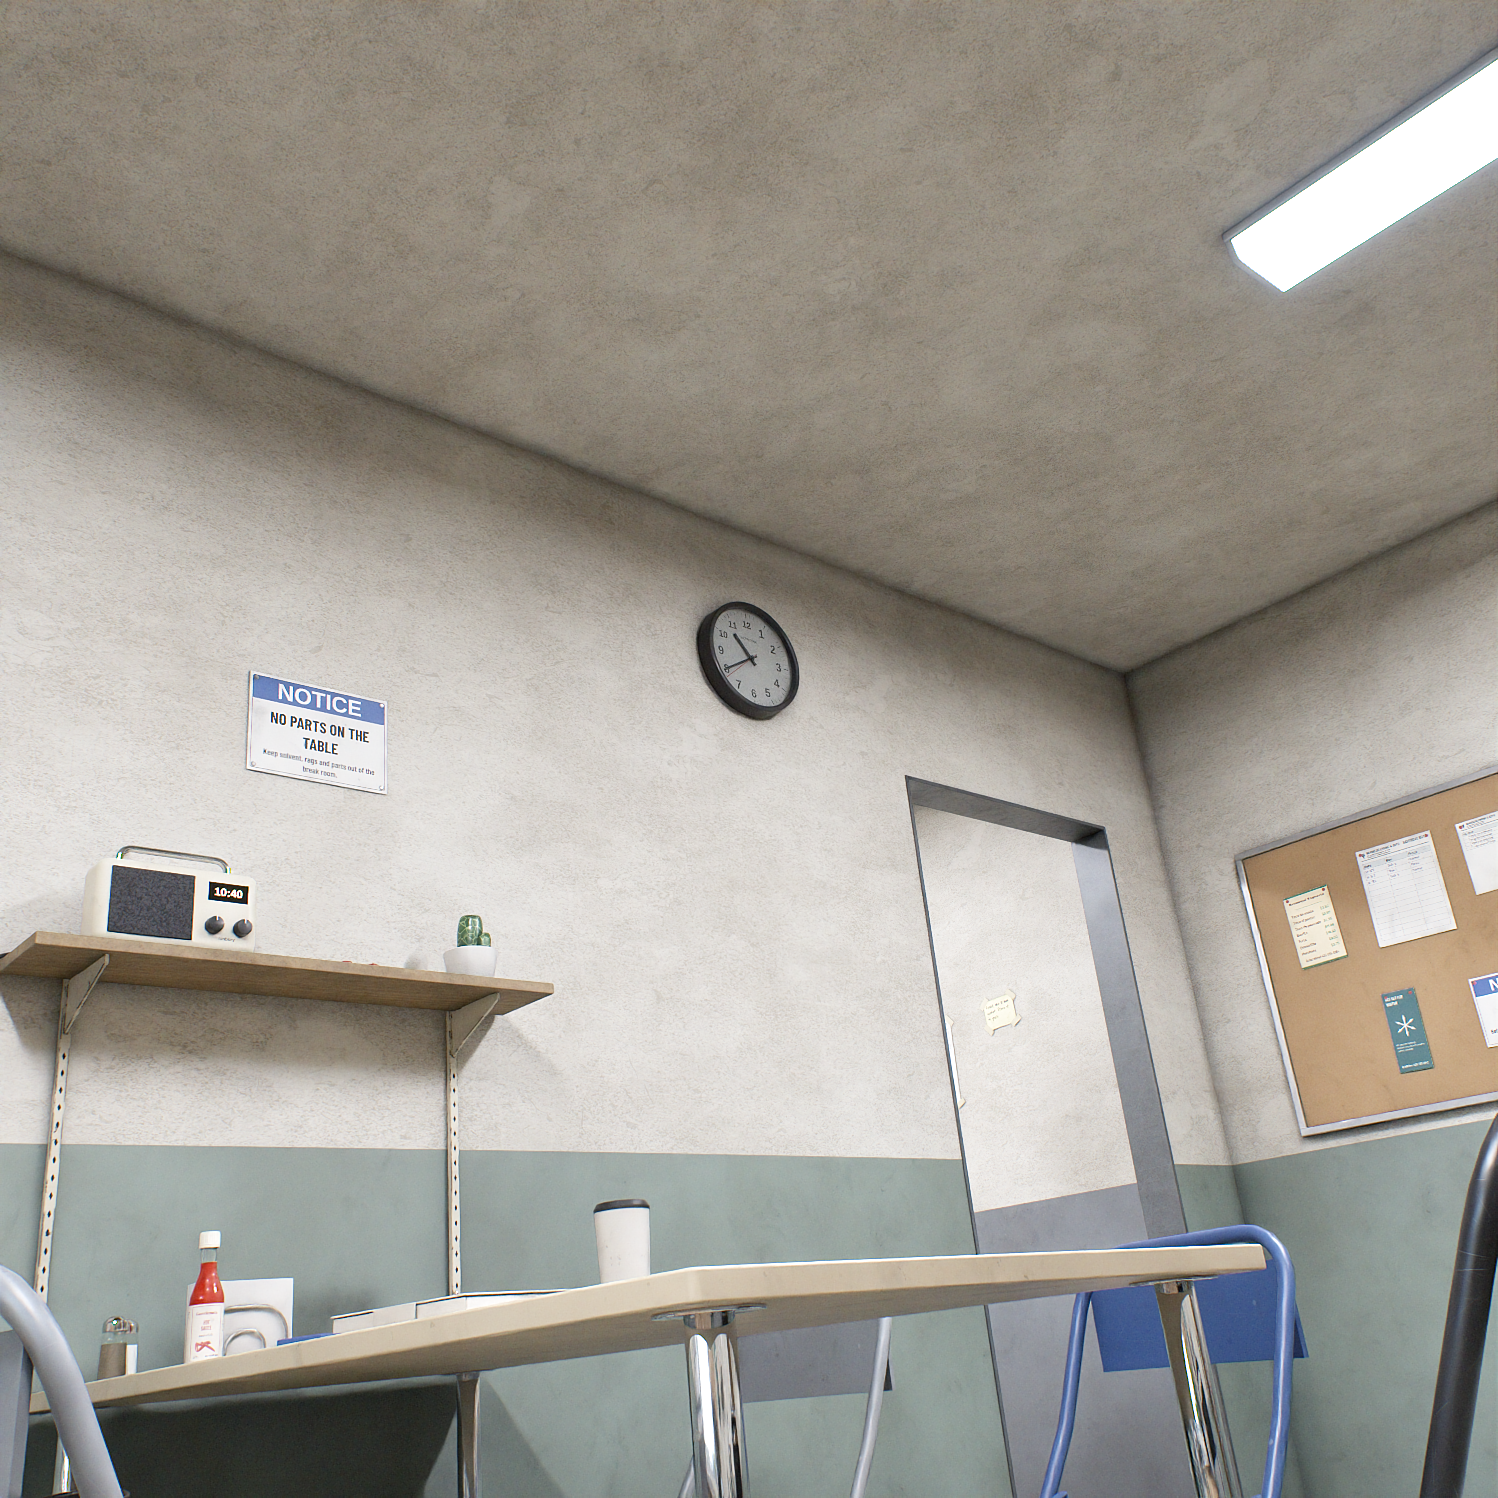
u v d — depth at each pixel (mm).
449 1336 1252
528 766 3104
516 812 3039
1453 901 3963
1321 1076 4146
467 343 3074
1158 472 3797
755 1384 2556
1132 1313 2132
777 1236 3096
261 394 2991
